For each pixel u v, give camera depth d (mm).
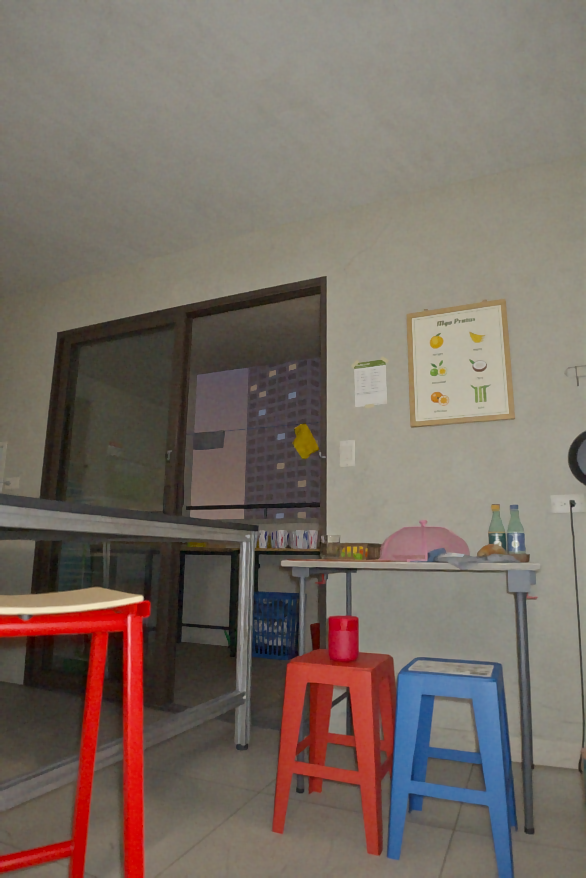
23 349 3478
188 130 2181
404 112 2071
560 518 2036
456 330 2331
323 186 2519
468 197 2430
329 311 2611
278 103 2041
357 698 1425
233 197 2608
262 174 2443
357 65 1866
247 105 2052
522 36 1727
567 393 2108
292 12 1673
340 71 1892
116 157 2335
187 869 1235
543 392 2146
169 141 2242
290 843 1366
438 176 2431
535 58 1807
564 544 2014
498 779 1247
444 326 2356
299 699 1487
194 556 4746
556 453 2085
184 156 2331
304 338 4321
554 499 2050
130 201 2640
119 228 2866
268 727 2329
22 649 3005
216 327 4133
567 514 2029
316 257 2698
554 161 2298
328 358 2565
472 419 2223
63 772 1281
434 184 2486
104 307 3242
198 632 4590
